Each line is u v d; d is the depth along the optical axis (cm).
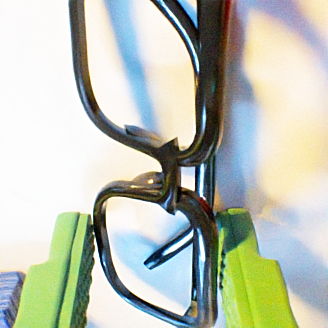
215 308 15.8
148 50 14.1
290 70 14.3
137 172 16.7
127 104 15.1
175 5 12.5
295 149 15.9
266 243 18.5
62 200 17.6
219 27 10.9
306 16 13.3
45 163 16.6
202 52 11.3
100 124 13.9
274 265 14.1
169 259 18.5
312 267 19.2
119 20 13.6
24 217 18.1
